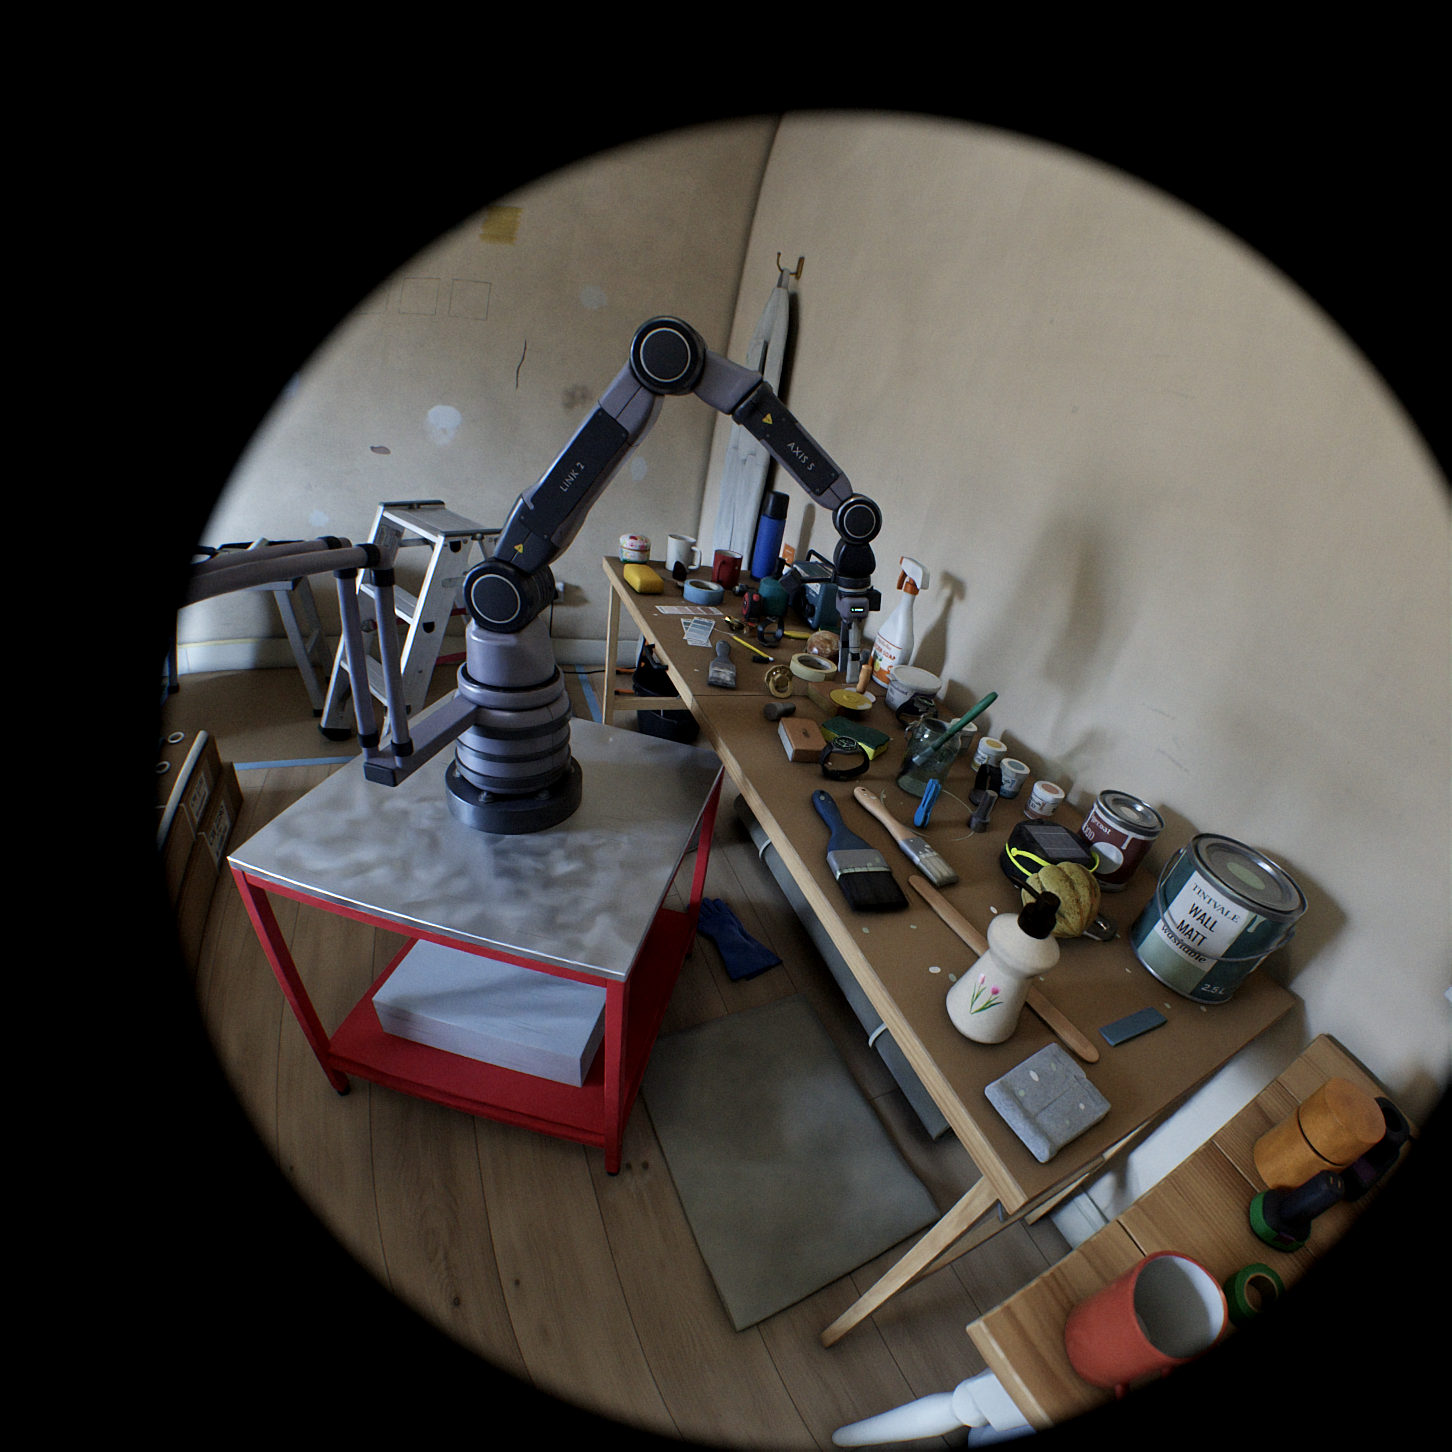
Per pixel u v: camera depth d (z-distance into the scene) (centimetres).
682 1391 76.2
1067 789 108.4
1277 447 72.2
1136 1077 57.9
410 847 78.1
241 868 67.3
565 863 83.7
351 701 180.3
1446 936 59.9
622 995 73.1
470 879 76.6
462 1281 80.3
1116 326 89.6
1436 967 60.8
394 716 59.3
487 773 81.6
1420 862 62.7
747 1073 126.9
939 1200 113.2
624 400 62.2
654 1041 115.5
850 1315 77.7
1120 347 89.7
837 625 162.5
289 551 43.3
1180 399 82.8
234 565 37.4
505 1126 104.3
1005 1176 47.0
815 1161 114.1
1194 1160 51.8
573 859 84.8
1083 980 68.4
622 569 158.6
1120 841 80.8
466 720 74.9
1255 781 80.2
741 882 177.7
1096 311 92.2
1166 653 90.2
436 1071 95.4
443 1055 98.2
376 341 167.0
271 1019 104.4
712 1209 101.7
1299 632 73.3
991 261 109.7
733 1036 133.4
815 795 84.8
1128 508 92.9
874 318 144.2
